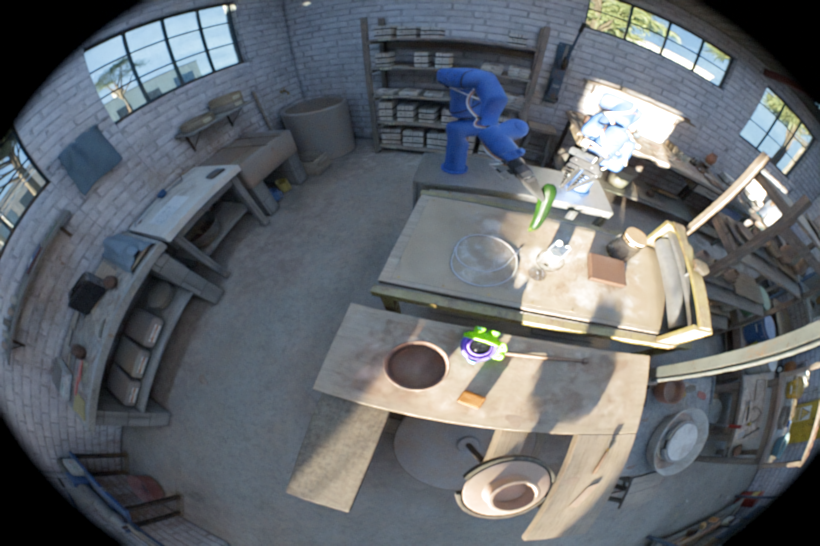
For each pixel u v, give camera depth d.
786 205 0.339
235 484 0.957
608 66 1.173
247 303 1.682
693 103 1.064
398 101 2.221
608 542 0.564
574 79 1.467
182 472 0.908
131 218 1.154
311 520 0.868
